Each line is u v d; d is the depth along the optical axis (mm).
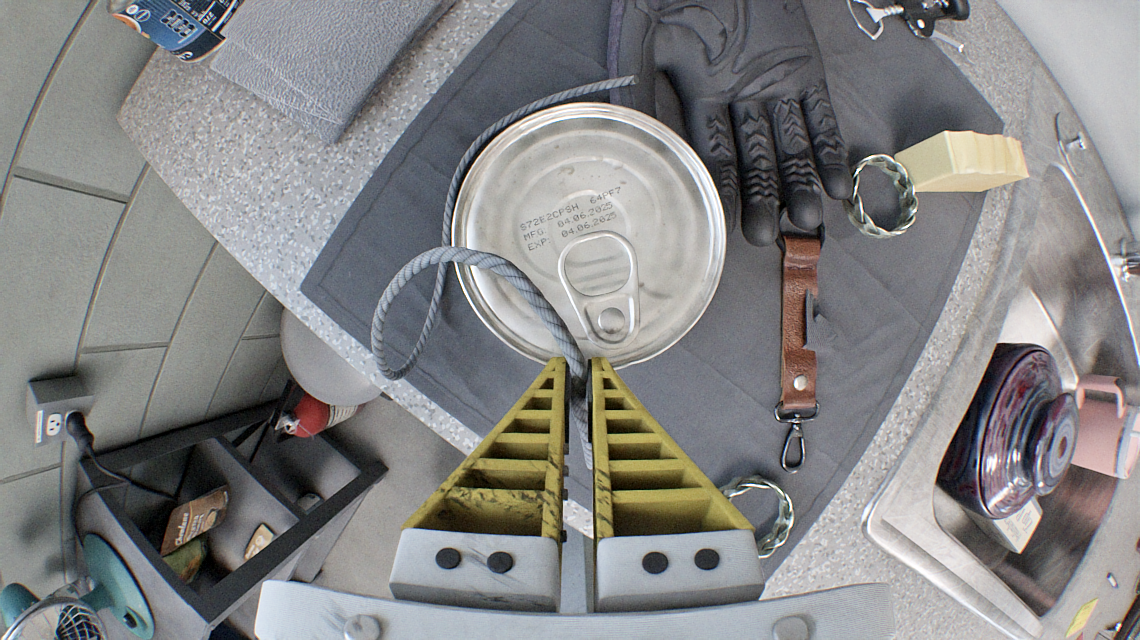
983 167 212
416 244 277
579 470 275
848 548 274
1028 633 267
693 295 165
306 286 277
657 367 275
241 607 771
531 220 166
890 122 274
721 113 253
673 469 101
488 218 166
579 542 579
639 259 166
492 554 80
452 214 276
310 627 58
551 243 166
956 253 274
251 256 279
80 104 235
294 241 278
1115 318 297
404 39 264
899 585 274
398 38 263
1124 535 267
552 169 166
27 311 261
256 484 771
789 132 253
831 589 63
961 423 338
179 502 773
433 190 276
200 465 772
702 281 165
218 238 279
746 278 275
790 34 232
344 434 1191
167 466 709
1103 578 267
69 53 183
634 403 124
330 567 1190
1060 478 249
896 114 274
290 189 279
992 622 268
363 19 257
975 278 274
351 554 1190
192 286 575
